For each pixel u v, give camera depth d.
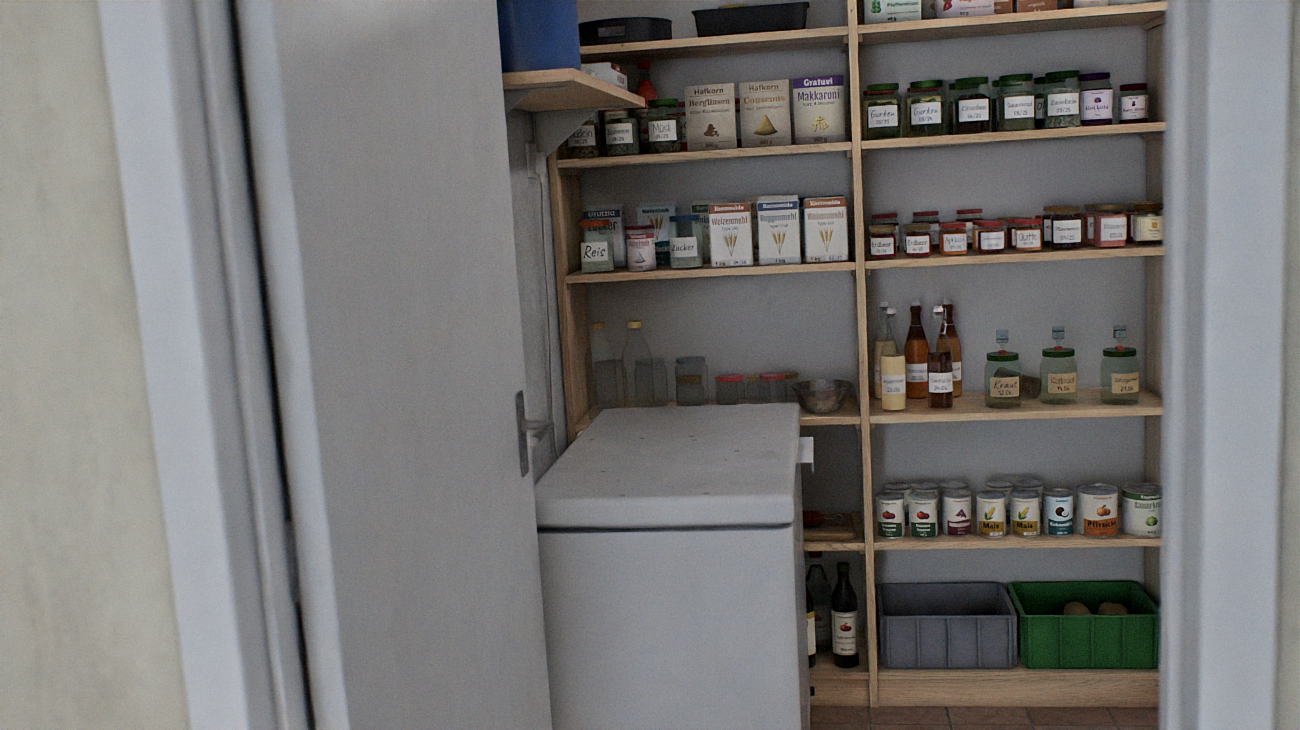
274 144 1.219
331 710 1.316
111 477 1.167
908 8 2.907
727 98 3.013
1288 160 0.974
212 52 1.138
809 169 3.273
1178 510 1.080
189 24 1.121
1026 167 3.195
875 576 3.435
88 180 1.120
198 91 1.133
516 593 2.037
